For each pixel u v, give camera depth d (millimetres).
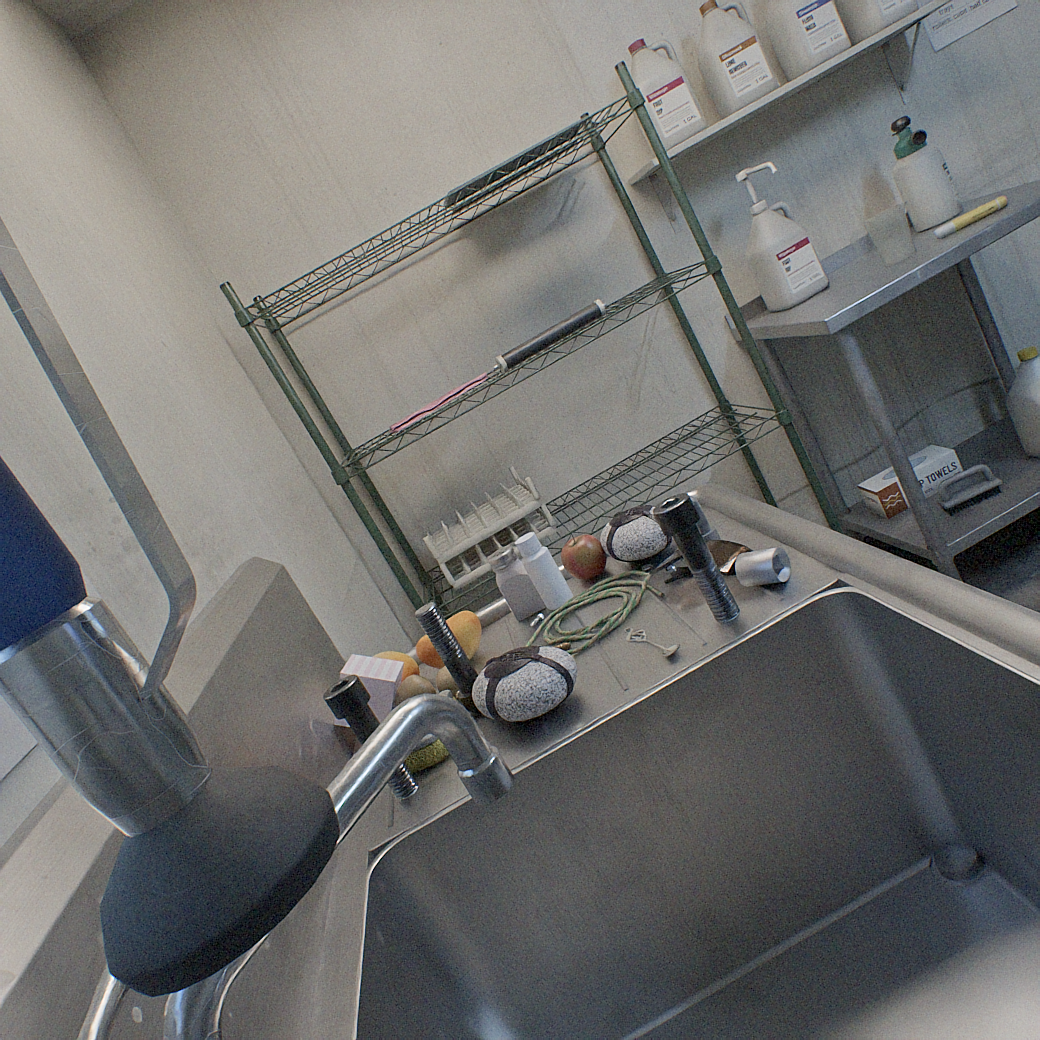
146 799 206
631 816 833
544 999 855
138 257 1621
